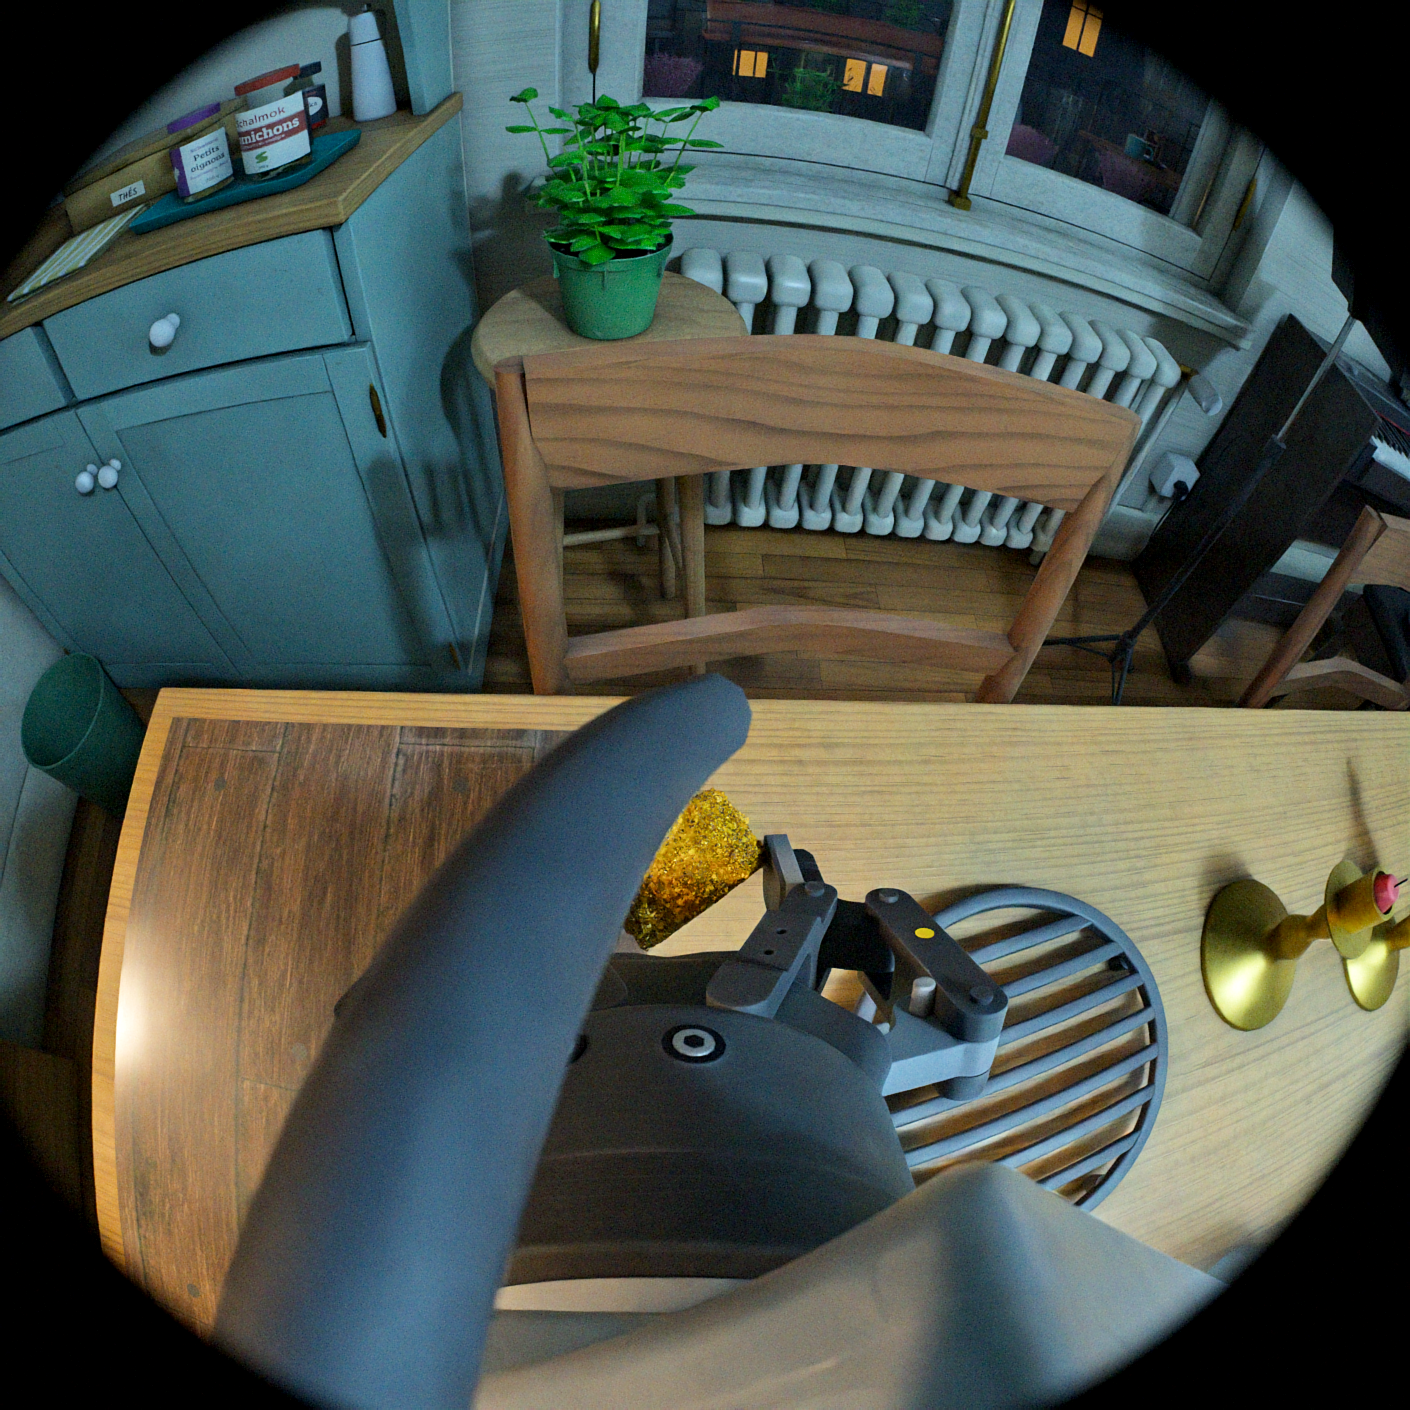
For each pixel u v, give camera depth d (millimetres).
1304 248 694
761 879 327
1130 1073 278
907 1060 123
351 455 707
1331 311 784
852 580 1390
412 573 884
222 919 291
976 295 892
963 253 905
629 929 211
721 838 201
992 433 384
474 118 710
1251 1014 282
